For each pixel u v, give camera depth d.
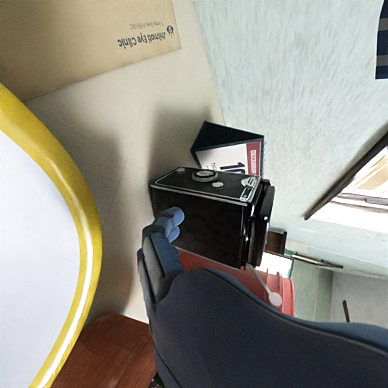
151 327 0.062
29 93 0.096
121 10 0.135
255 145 0.263
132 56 0.152
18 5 0.086
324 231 1.122
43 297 0.094
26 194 0.079
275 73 0.282
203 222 0.182
